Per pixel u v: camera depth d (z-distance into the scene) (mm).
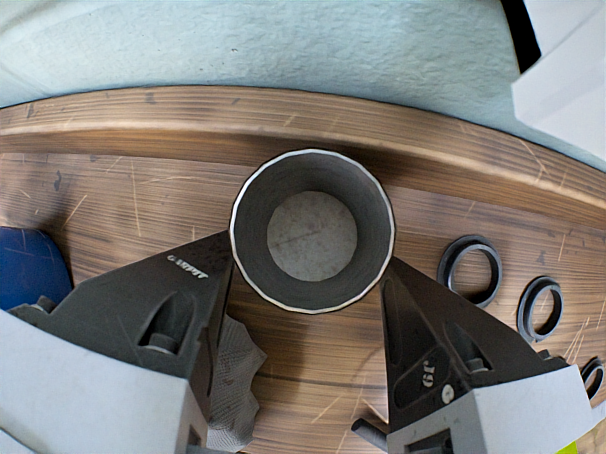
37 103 95
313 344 134
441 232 136
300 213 137
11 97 92
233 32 66
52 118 94
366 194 93
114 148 124
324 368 133
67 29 55
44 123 94
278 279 110
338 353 133
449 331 66
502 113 82
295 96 91
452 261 128
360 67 77
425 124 89
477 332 64
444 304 76
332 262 135
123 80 93
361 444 129
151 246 139
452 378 50
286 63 81
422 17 51
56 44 61
